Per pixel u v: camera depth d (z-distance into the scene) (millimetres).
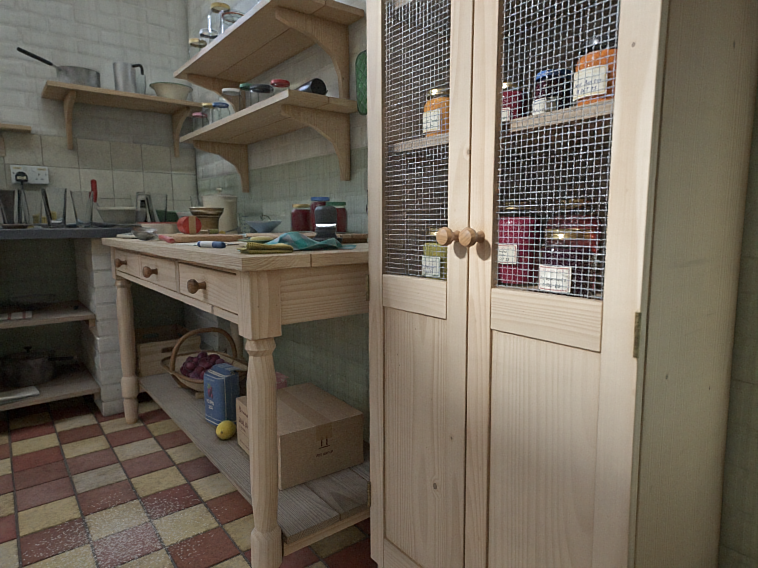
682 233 692
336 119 1657
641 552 705
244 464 1441
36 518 1524
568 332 724
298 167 2001
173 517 1516
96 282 2215
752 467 853
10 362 2277
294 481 1321
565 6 1003
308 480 1345
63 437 2088
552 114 727
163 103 2598
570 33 1031
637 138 627
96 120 2649
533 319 769
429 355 973
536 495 799
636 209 635
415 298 984
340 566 1295
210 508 1561
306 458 1336
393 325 1055
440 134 937
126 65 2489
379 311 1081
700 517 833
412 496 1050
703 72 682
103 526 1478
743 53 758
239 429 1551
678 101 646
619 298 661
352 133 1689
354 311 1178
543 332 757
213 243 1275
